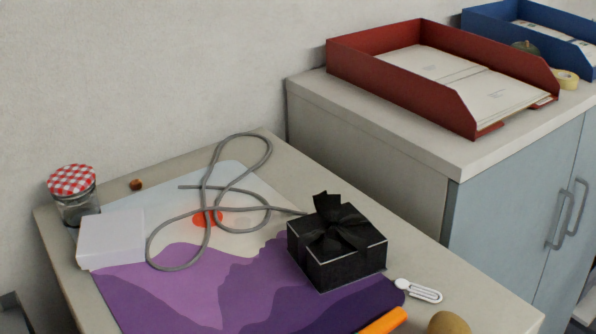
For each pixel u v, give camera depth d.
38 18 0.677
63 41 0.714
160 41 0.808
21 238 0.794
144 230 0.690
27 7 0.660
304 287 0.612
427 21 1.054
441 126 0.780
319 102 0.901
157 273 0.639
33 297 0.848
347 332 0.550
